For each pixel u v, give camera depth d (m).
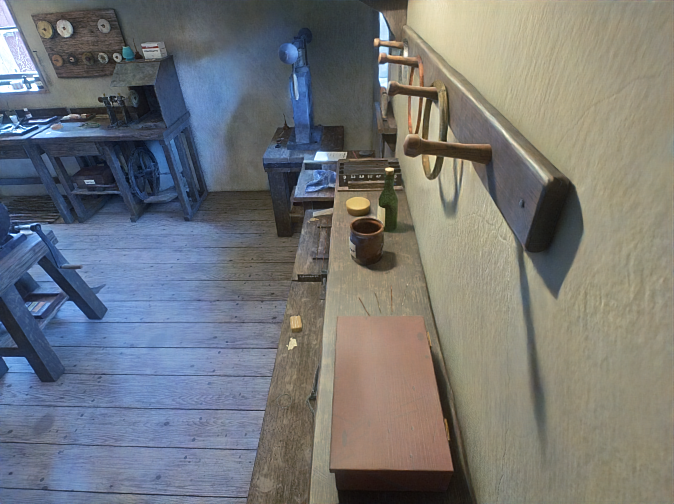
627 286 0.216
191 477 1.715
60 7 3.036
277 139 3.038
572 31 0.267
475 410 0.503
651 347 0.198
